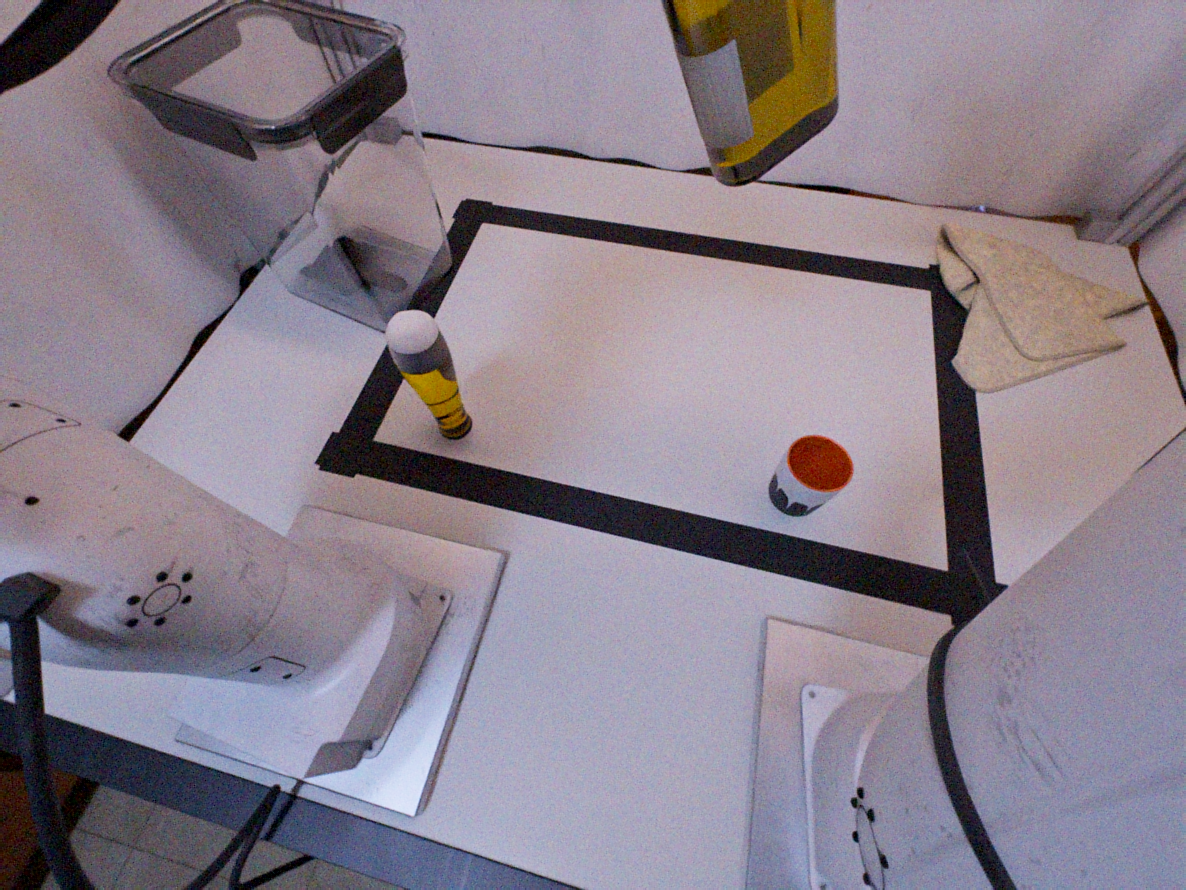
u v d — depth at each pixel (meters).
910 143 0.630
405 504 0.488
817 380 0.548
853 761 0.307
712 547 0.463
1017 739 0.095
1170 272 0.581
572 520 0.477
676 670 0.415
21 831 0.983
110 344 0.497
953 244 0.611
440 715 0.387
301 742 0.314
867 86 0.595
